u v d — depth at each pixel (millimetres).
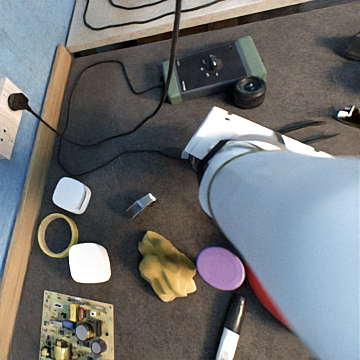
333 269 77
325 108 430
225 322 386
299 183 106
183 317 422
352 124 403
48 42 750
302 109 446
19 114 573
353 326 72
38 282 574
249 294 393
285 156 164
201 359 393
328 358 81
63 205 566
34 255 605
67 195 571
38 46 711
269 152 187
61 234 590
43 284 567
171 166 522
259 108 480
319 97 440
